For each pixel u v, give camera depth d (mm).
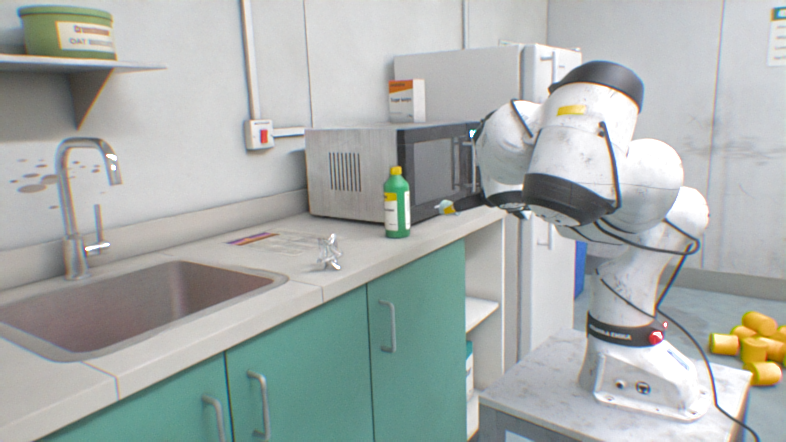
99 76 1150
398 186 1420
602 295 971
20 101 1147
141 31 1350
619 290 948
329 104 1948
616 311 958
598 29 3576
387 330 1334
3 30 1113
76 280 1184
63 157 1137
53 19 1033
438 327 1555
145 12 1355
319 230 1581
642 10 3414
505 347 2142
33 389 720
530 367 1109
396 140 1518
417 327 1455
